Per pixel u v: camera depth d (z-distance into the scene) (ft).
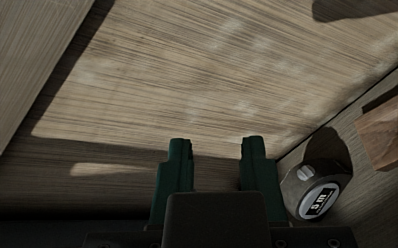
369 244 1.632
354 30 1.414
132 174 1.729
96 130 1.429
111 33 1.122
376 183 1.639
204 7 1.144
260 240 0.427
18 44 0.985
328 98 1.708
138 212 2.026
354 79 1.652
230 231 0.439
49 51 1.025
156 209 0.625
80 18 0.976
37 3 0.916
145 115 1.443
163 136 1.576
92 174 1.640
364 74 1.645
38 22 0.953
